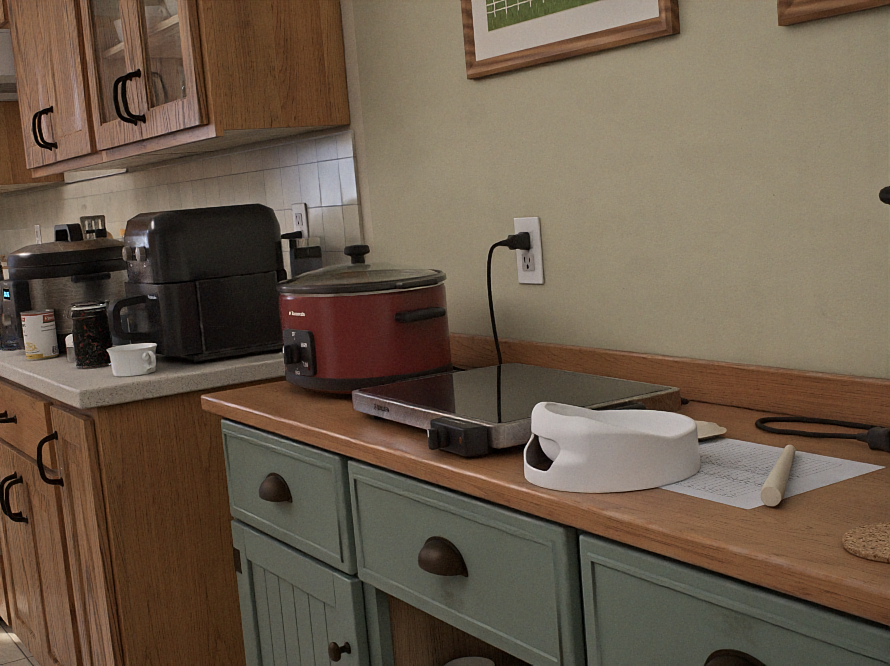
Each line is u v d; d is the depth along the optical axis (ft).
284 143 8.981
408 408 5.261
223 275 7.909
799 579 3.143
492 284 6.920
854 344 4.774
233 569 7.828
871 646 3.002
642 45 5.582
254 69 7.700
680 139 5.454
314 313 6.276
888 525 3.351
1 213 17.686
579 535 4.114
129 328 8.431
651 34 5.439
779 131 4.954
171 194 11.262
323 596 5.870
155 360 7.585
